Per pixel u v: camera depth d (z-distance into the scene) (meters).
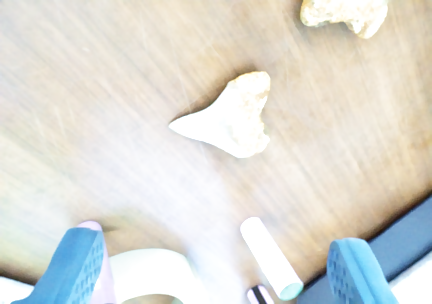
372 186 0.374
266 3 0.239
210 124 0.258
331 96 0.296
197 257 0.339
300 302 0.404
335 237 0.397
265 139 0.279
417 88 0.325
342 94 0.299
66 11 0.202
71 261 0.123
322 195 0.355
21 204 0.252
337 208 0.373
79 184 0.259
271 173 0.317
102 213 0.278
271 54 0.259
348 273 0.126
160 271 0.298
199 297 0.326
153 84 0.240
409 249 0.379
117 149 0.255
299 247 0.384
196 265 0.344
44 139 0.234
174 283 0.305
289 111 0.289
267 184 0.322
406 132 0.350
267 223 0.348
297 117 0.295
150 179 0.277
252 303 0.386
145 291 0.298
